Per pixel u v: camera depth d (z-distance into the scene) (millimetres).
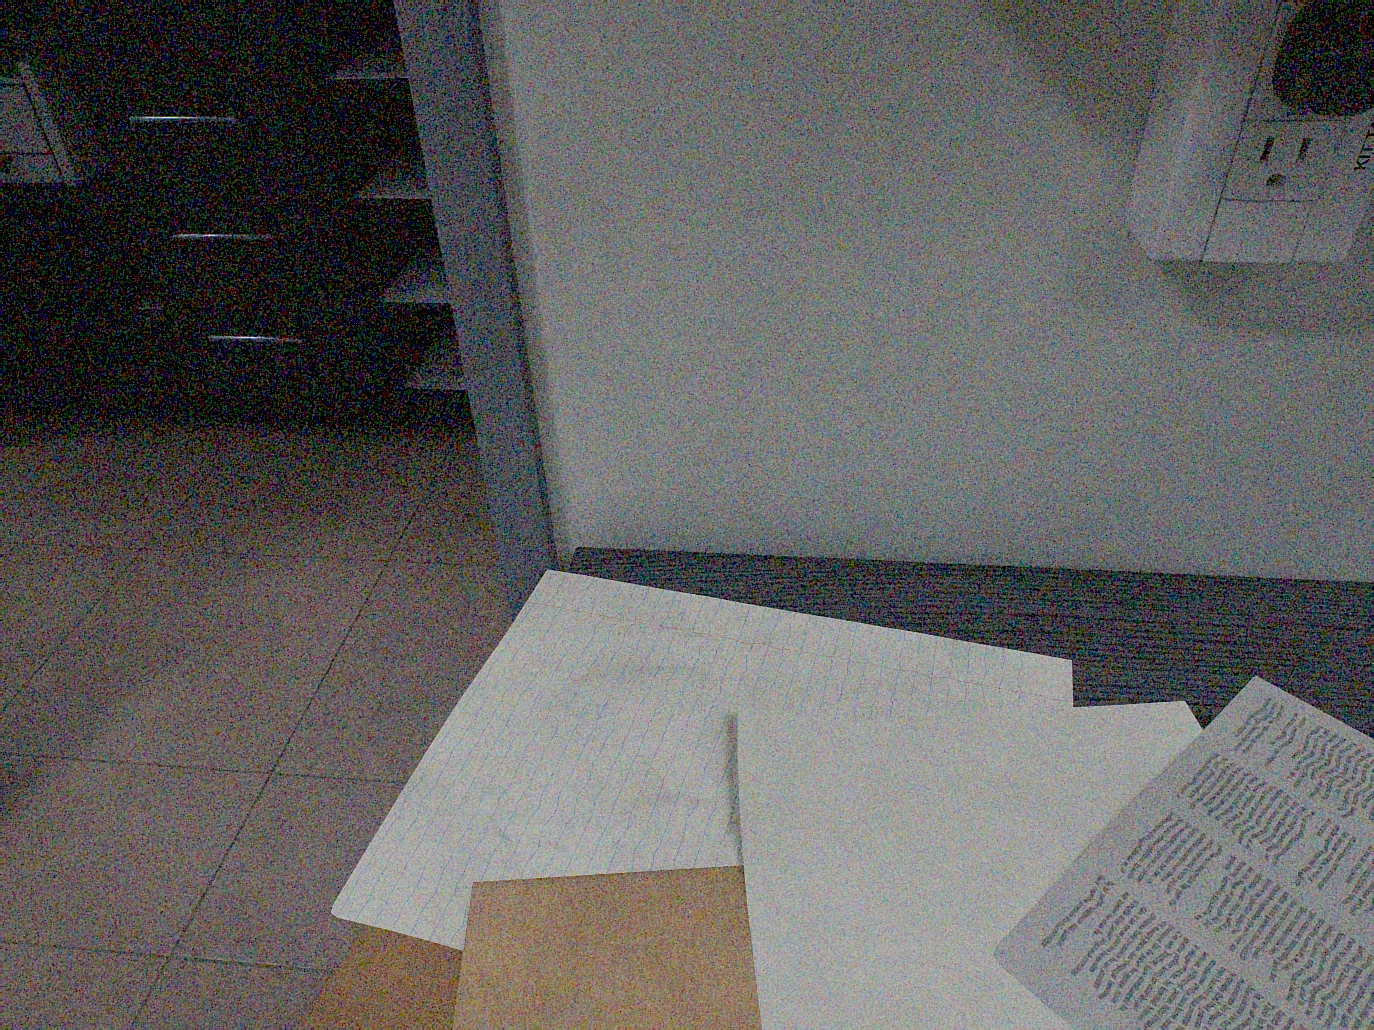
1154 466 499
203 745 1476
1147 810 396
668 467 532
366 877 387
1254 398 471
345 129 1886
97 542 1892
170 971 1191
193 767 1445
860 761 426
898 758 426
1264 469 493
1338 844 389
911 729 441
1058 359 469
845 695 460
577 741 438
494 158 431
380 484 2024
